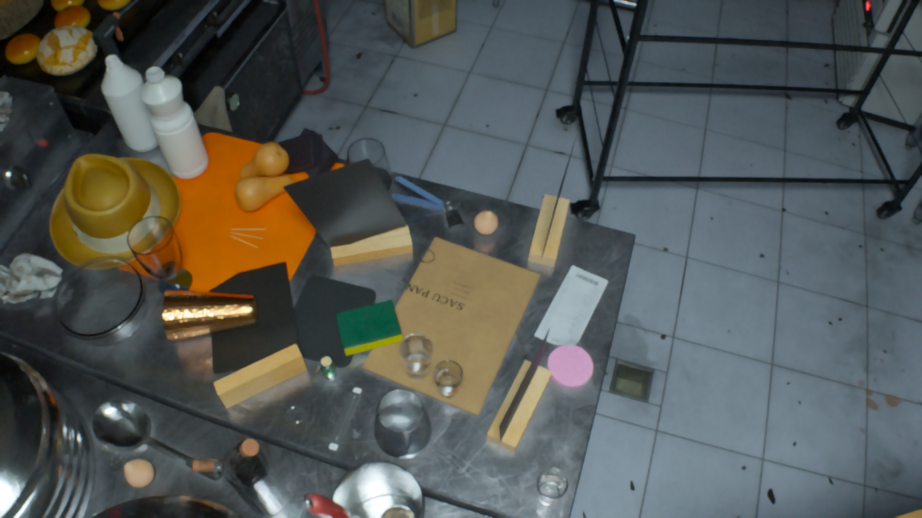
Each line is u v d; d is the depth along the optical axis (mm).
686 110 2897
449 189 1427
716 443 2075
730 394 2169
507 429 1114
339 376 1188
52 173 1474
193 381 1173
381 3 3265
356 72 2978
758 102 2944
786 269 2447
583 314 1266
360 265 1317
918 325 2322
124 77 1326
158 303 1259
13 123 1340
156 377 1175
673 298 2368
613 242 1361
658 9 3300
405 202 1405
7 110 1335
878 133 2869
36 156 1419
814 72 3081
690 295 2377
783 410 2138
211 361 1196
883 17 2519
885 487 1990
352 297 1273
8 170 1346
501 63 3031
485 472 1099
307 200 1178
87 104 1600
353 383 1181
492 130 2797
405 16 2977
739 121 2871
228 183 1422
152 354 1199
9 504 867
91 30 1765
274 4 2218
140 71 1667
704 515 1949
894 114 2834
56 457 945
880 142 2837
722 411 2135
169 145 1332
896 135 2867
